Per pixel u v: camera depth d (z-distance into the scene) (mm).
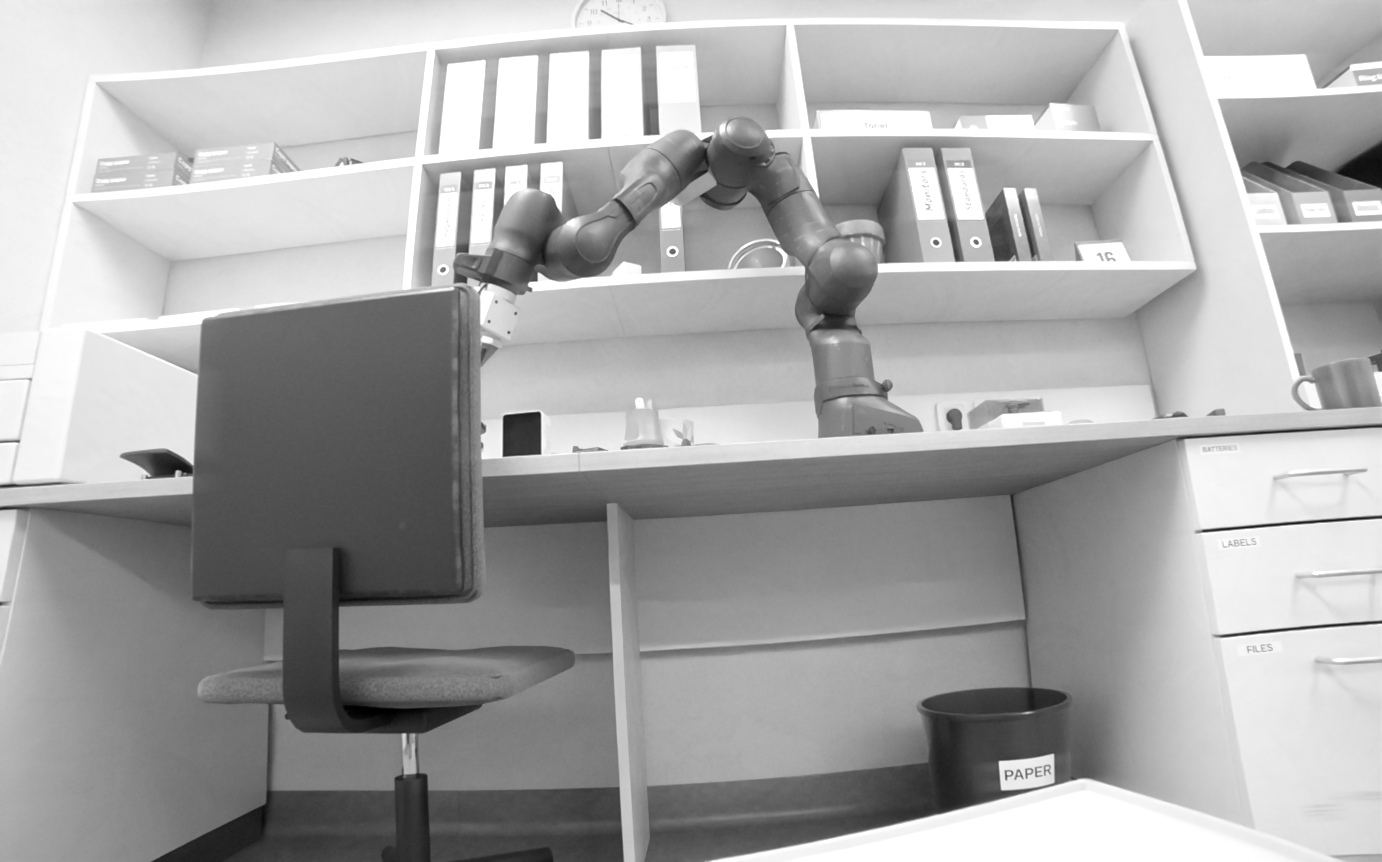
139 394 1170
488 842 1405
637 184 1126
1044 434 959
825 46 1665
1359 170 1636
